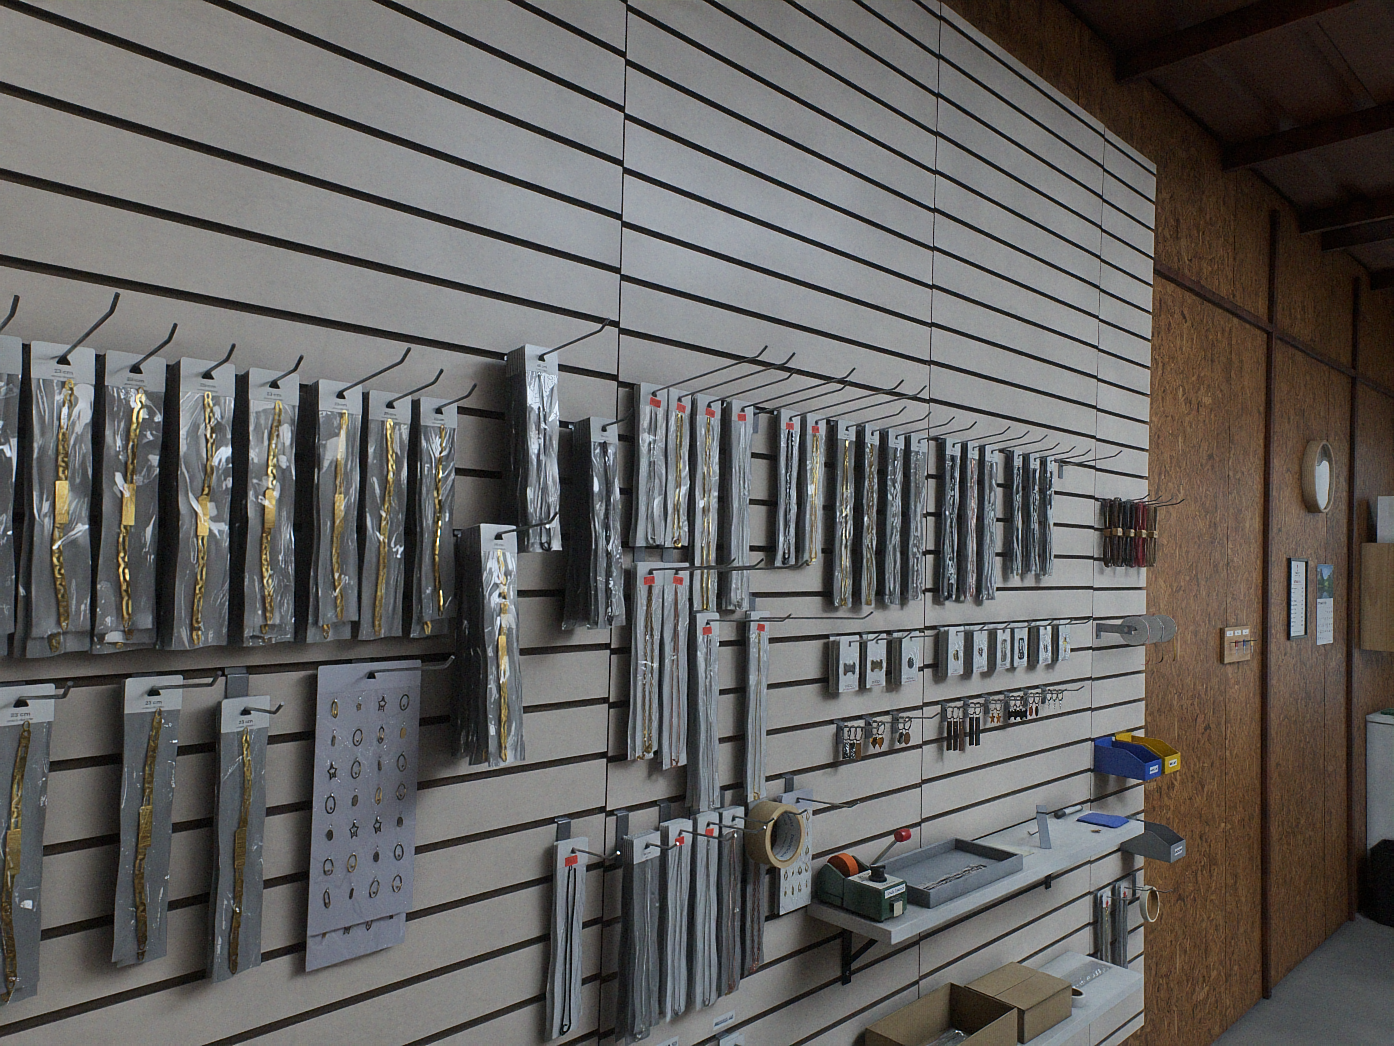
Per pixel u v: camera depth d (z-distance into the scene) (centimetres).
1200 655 326.0
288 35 111.5
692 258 155.9
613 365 144.5
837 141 181.9
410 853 119.5
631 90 146.8
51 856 96.1
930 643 205.1
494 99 130.2
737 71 162.9
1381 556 464.0
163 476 102.5
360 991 117.8
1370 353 480.4
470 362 127.6
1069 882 250.1
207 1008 106.0
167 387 102.7
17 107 94.1
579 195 140.0
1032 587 239.0
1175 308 309.1
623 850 141.5
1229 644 341.2
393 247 120.2
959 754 213.2
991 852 202.1
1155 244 297.5
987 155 220.0
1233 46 257.3
